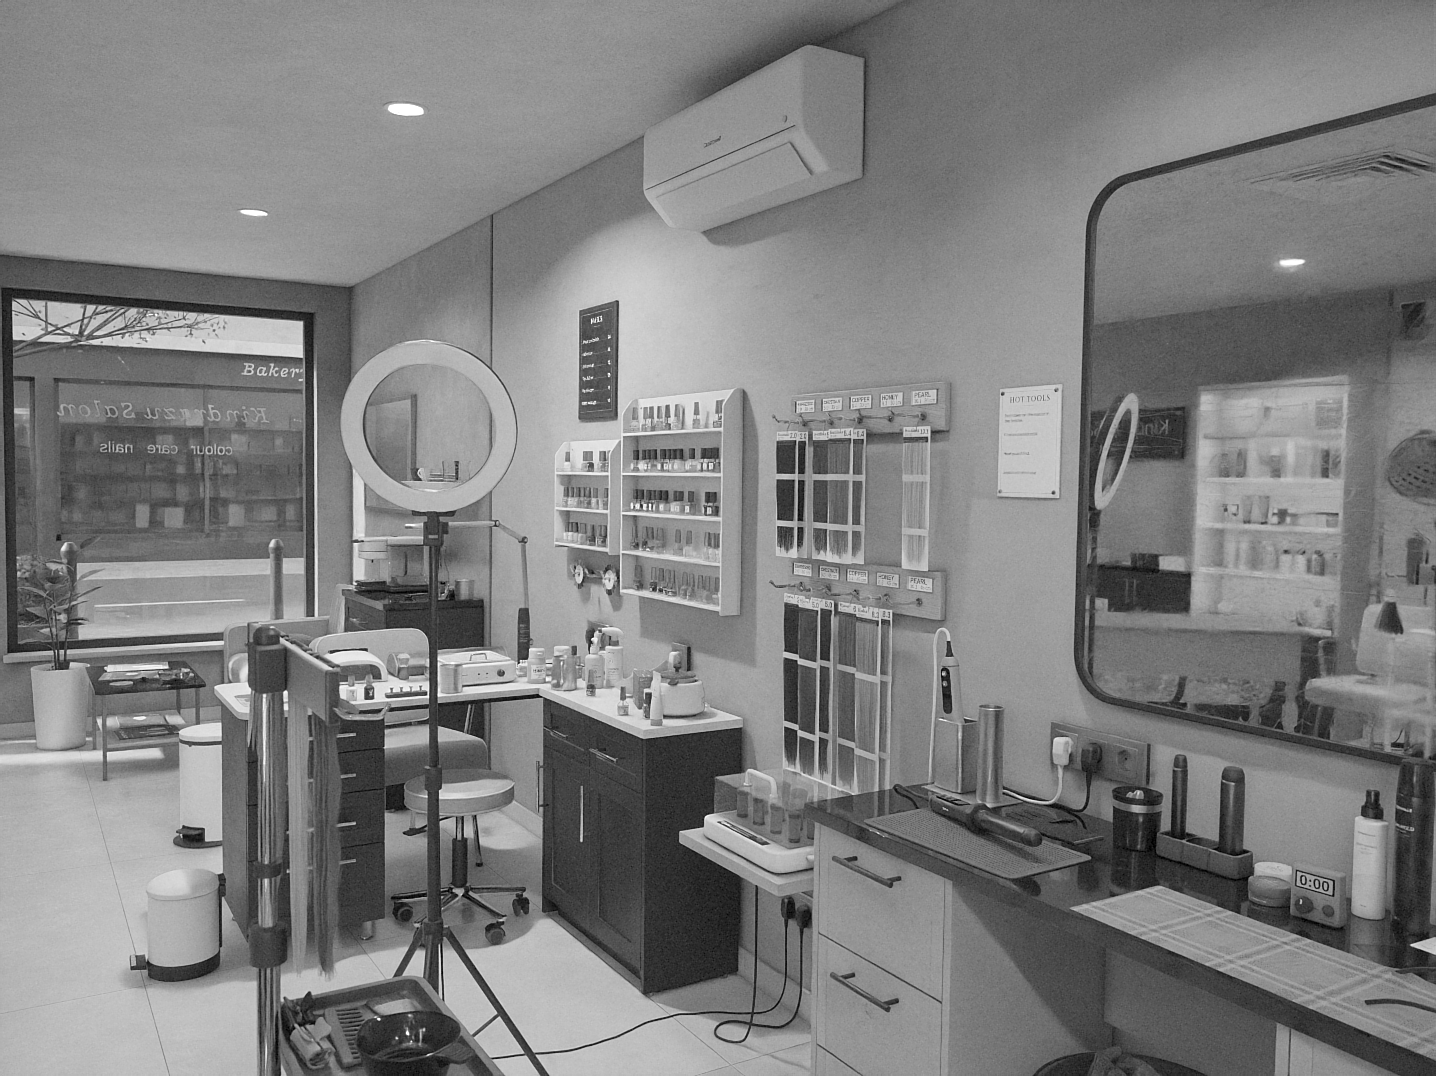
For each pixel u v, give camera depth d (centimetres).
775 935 326.6
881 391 280.7
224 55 316.6
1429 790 168.8
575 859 363.7
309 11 285.6
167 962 331.6
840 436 284.9
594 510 406.1
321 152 411.3
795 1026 309.6
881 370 283.7
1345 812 187.0
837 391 295.9
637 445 390.1
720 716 338.7
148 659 662.5
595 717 345.5
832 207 299.4
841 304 296.8
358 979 334.9
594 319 416.8
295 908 146.4
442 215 509.0
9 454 629.8
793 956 319.2
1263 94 197.2
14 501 632.1
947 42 262.4
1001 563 250.6
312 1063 150.8
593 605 424.2
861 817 225.5
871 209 286.0
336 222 526.0
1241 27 200.5
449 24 292.7
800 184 296.6
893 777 282.1
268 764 142.5
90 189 470.0
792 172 290.5
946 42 262.6
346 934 367.5
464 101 353.0
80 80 338.5
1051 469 237.5
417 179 447.3
